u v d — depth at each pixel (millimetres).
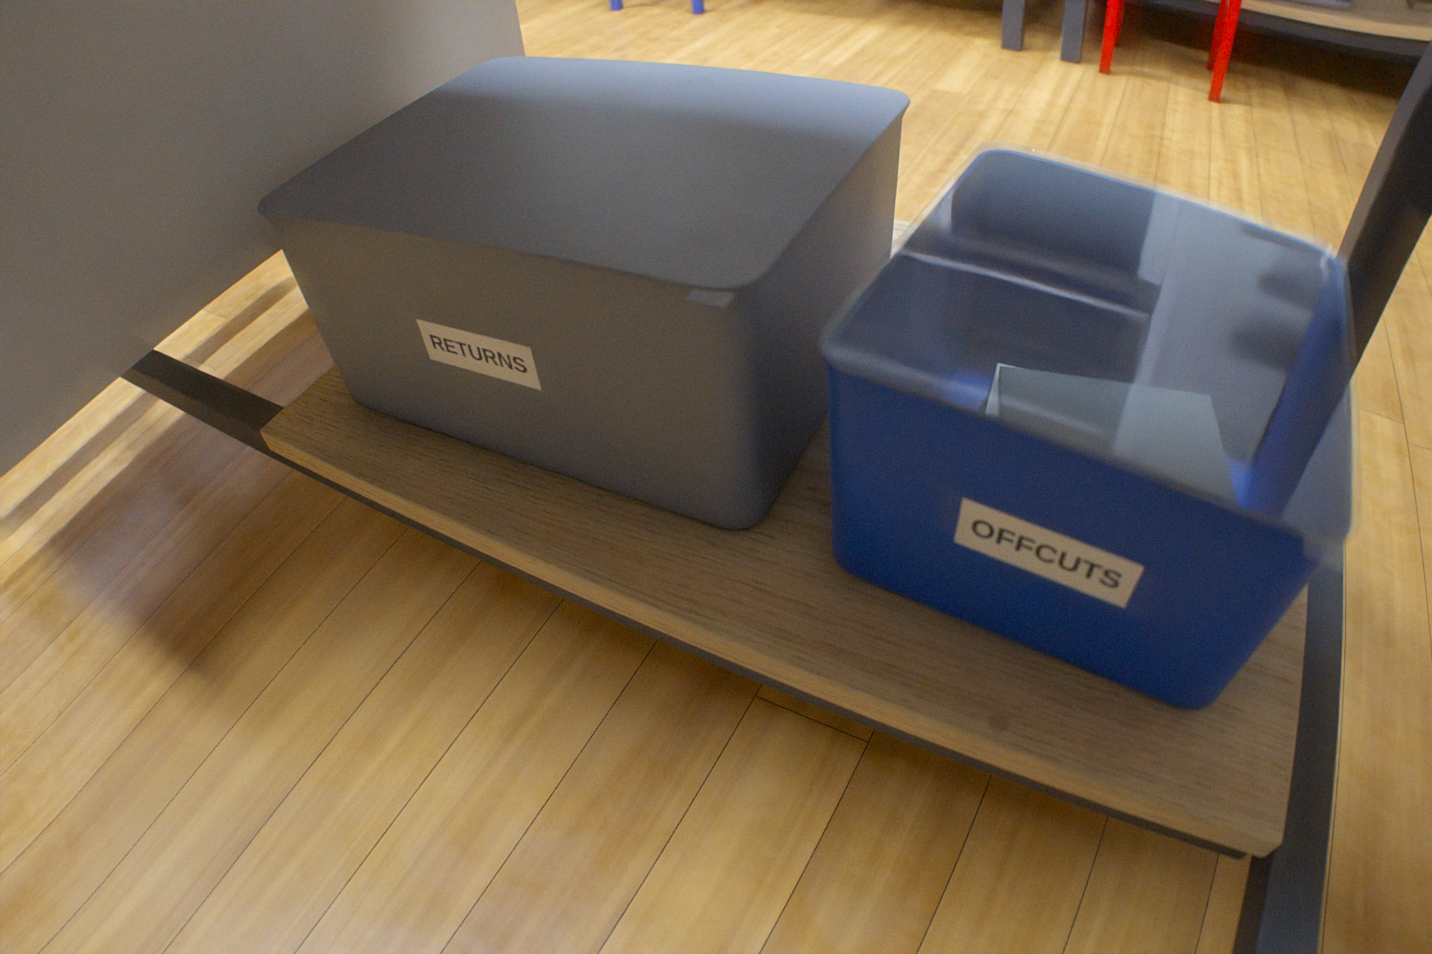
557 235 367
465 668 589
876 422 337
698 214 371
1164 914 426
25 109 344
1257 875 324
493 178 418
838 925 449
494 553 470
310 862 486
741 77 497
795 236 353
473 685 579
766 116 448
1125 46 1502
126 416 838
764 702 557
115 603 646
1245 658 315
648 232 362
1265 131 1202
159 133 416
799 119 443
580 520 465
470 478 494
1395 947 386
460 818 509
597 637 602
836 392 341
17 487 770
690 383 378
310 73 497
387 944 448
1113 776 338
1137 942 417
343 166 458
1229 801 320
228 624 625
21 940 440
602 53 1526
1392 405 714
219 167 463
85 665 599
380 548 674
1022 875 458
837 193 392
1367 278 455
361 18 515
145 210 426
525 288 381
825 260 411
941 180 1053
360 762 538
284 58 474
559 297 375
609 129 450
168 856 484
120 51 375
